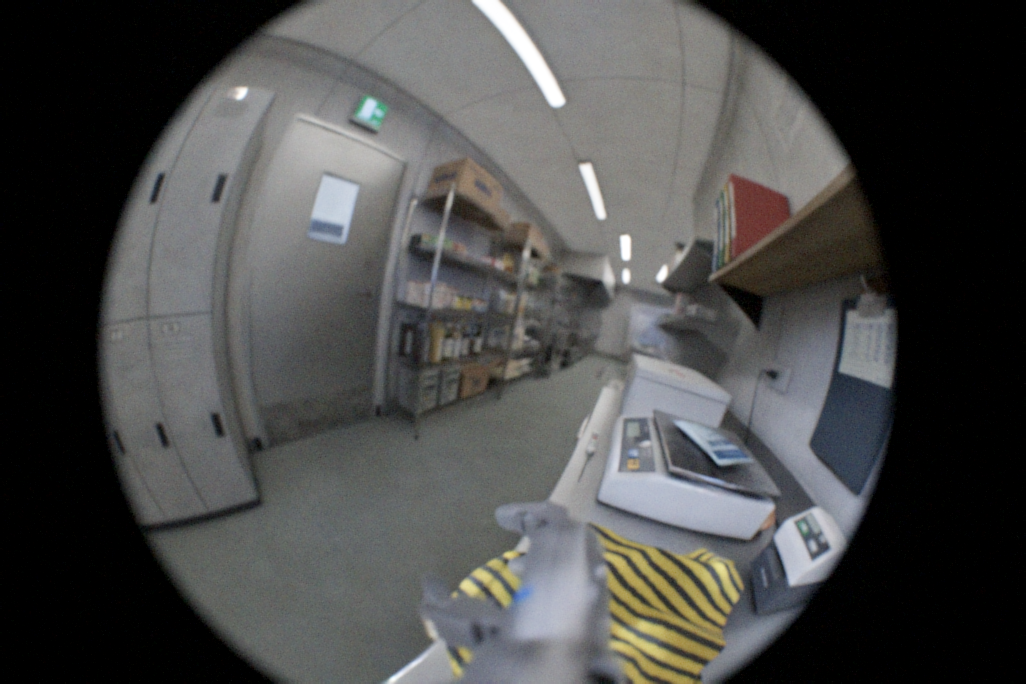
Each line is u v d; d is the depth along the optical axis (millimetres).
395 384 1849
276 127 471
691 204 1595
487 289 2628
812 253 143
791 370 298
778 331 386
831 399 118
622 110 871
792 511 124
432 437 1659
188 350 312
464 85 913
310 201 882
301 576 402
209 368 399
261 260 765
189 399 318
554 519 121
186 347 304
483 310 2011
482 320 2715
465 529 933
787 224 160
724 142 580
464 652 83
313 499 798
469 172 1333
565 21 298
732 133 447
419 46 514
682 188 1431
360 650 226
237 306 706
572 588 58
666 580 135
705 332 803
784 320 355
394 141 1124
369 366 1592
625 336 7181
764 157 279
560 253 4399
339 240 3566
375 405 1701
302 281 1017
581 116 1068
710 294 1106
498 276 2607
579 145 1425
